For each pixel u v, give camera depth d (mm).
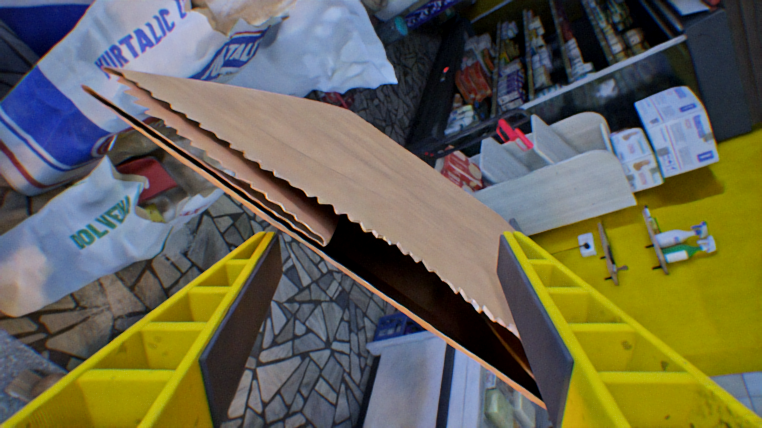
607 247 2563
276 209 101
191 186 1175
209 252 1781
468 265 133
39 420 61
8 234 985
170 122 90
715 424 62
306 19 1657
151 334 77
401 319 2646
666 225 2611
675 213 2639
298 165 113
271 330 1913
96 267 925
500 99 3766
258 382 1777
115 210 863
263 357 1834
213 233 1826
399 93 3929
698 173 2767
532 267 96
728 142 2818
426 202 198
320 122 203
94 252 897
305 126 167
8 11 1390
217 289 89
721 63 2555
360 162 168
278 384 1853
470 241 173
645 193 2887
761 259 2158
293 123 159
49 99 1062
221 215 1890
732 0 2374
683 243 2460
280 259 117
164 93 97
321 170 124
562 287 88
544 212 2807
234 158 98
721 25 2439
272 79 1861
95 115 1037
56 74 1018
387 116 3571
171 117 93
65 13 1351
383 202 134
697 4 2565
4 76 1373
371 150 232
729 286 2147
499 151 3022
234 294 87
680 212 2624
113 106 100
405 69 4240
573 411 70
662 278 2373
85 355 1313
